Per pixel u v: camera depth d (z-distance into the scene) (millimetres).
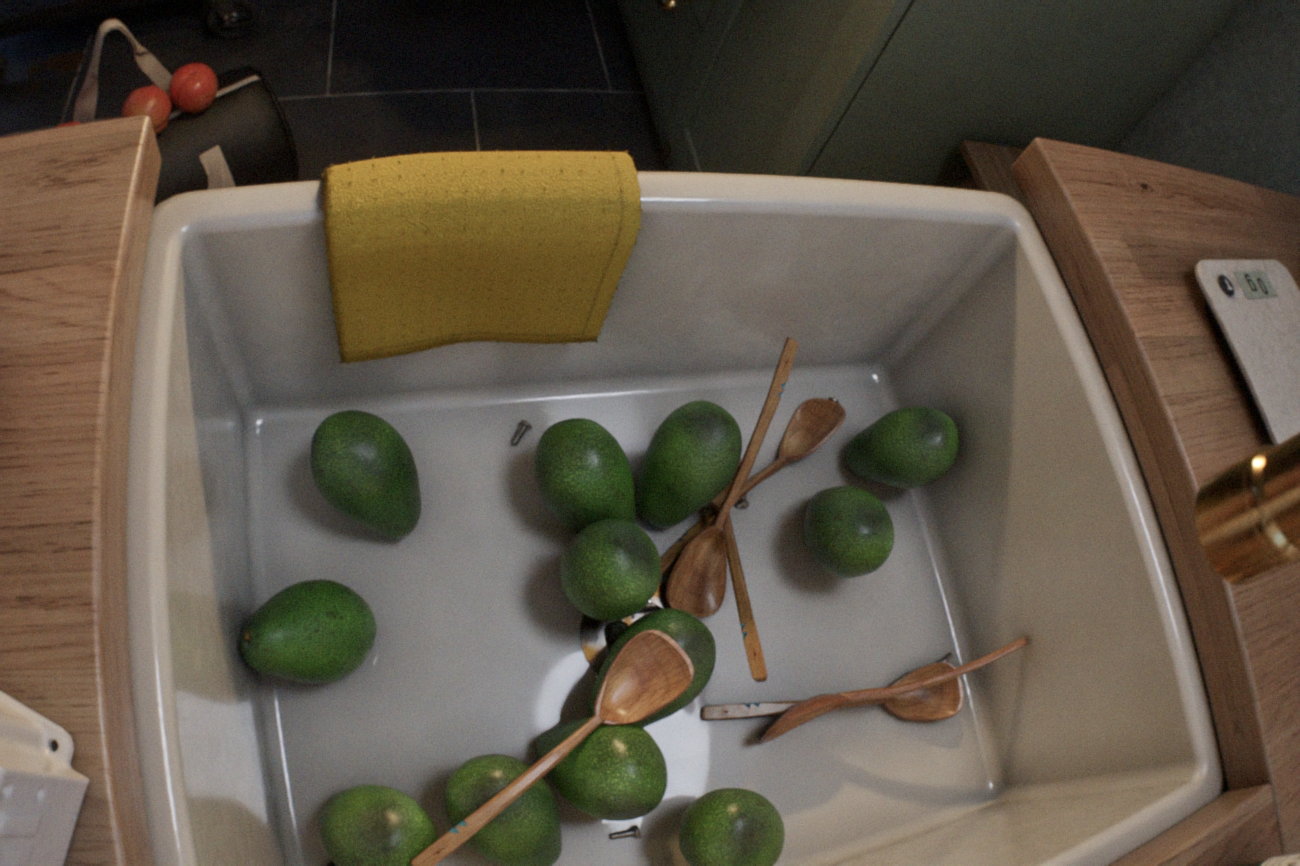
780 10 1114
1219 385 482
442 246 439
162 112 1087
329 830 416
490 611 565
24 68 1404
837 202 509
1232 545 138
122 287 331
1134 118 1094
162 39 1520
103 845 231
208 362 455
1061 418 529
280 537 546
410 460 533
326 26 1634
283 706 498
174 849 271
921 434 608
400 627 543
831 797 561
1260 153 894
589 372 637
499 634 560
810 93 1056
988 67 964
